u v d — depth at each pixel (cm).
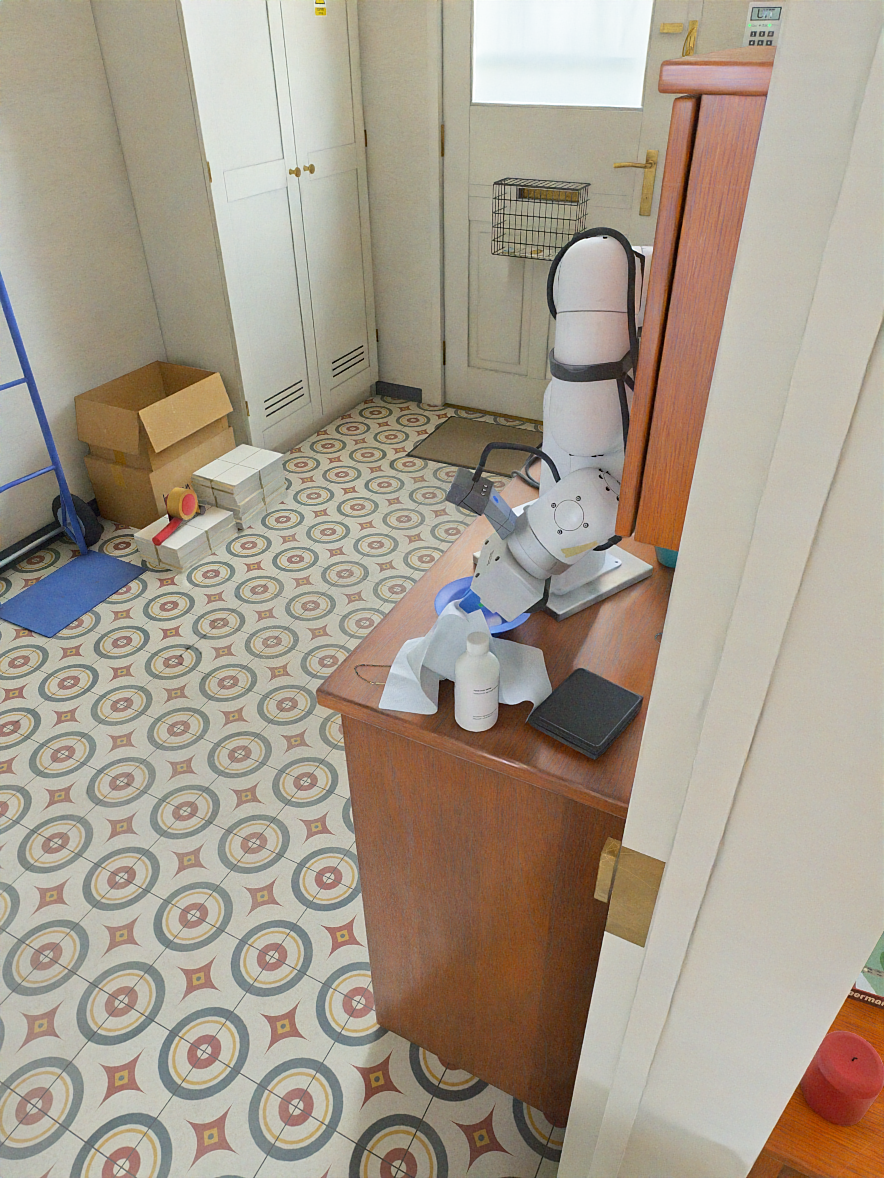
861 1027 87.2
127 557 275.4
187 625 244.1
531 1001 116.7
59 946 159.8
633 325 73.6
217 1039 144.9
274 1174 127.9
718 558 36.9
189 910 166.0
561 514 79.9
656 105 278.0
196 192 262.6
